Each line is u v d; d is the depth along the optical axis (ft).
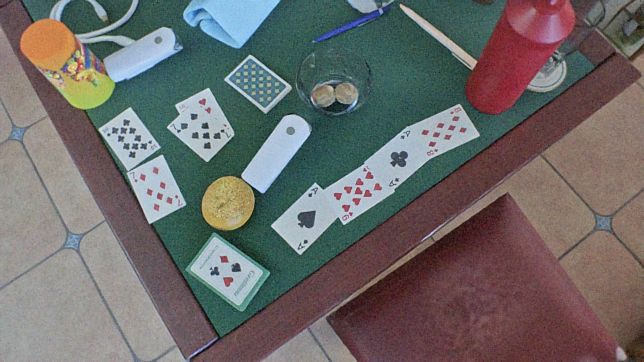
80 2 2.528
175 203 2.136
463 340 2.710
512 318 2.738
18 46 2.448
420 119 2.237
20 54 2.431
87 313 4.324
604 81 2.271
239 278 1.957
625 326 4.137
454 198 2.104
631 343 4.088
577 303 2.760
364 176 2.152
